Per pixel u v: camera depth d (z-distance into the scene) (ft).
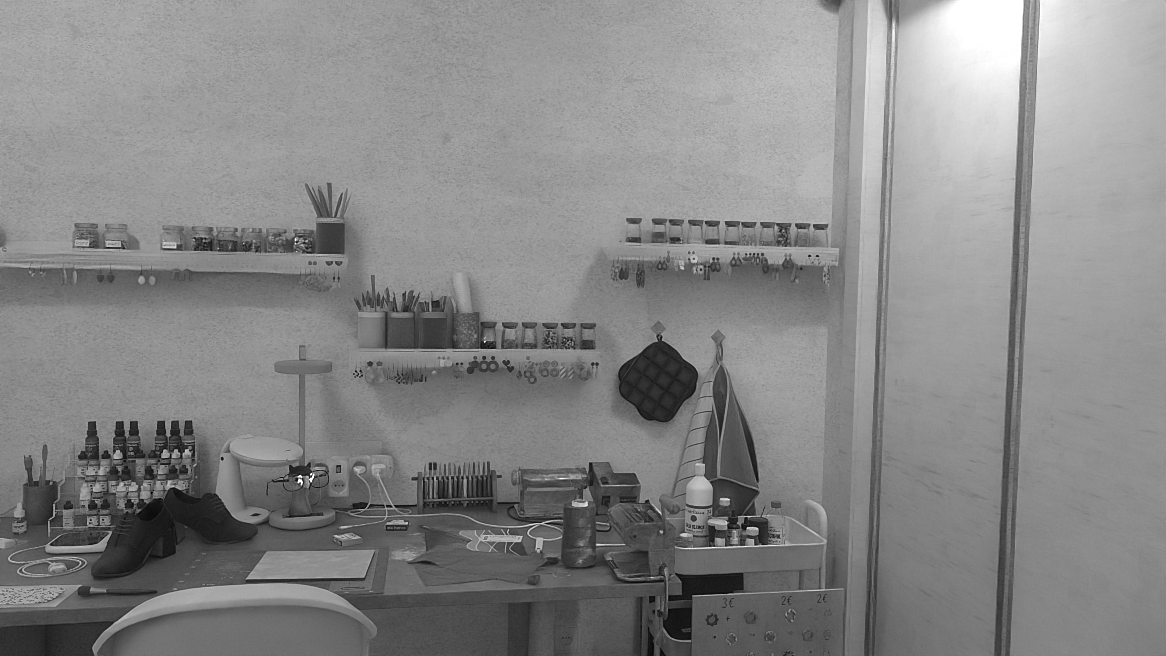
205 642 5.696
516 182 8.881
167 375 8.387
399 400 8.790
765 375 9.471
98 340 8.261
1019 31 6.916
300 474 8.056
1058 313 6.292
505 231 8.888
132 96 8.199
